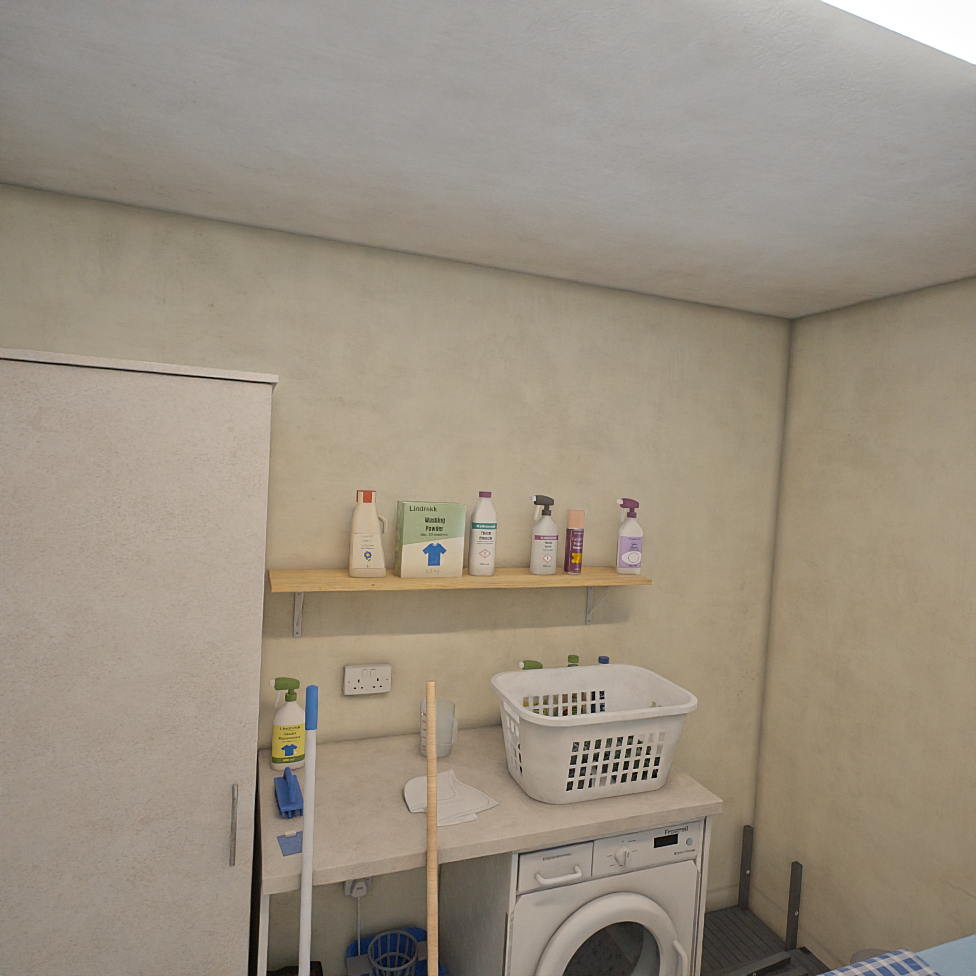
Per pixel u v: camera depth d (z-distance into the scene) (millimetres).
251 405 1317
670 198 1483
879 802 2130
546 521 2067
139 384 1243
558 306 2187
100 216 1698
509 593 2186
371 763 1872
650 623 2400
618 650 2356
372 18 928
